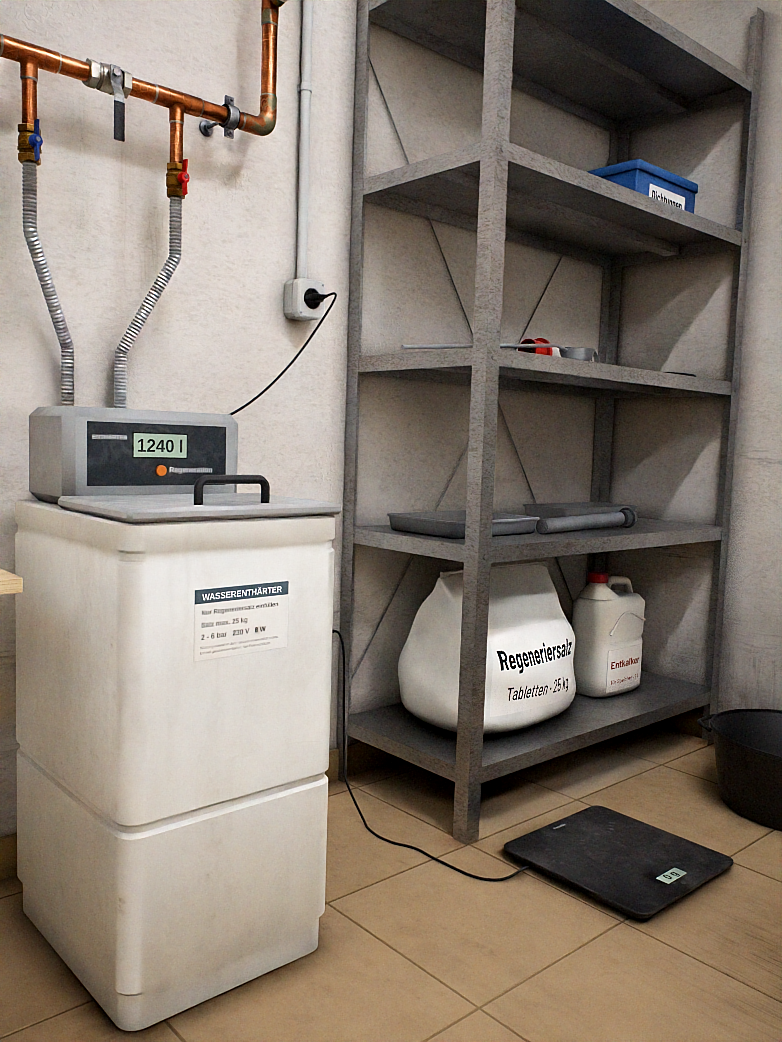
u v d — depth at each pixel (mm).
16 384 1387
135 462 1246
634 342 2376
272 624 1147
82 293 1445
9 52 1252
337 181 1770
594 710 2004
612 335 2413
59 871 1196
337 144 1762
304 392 1762
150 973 1072
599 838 1605
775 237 2078
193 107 1446
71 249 1426
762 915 1400
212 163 1581
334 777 1894
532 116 2145
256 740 1147
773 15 2064
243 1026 1096
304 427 1770
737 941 1323
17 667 1296
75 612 1119
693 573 2270
